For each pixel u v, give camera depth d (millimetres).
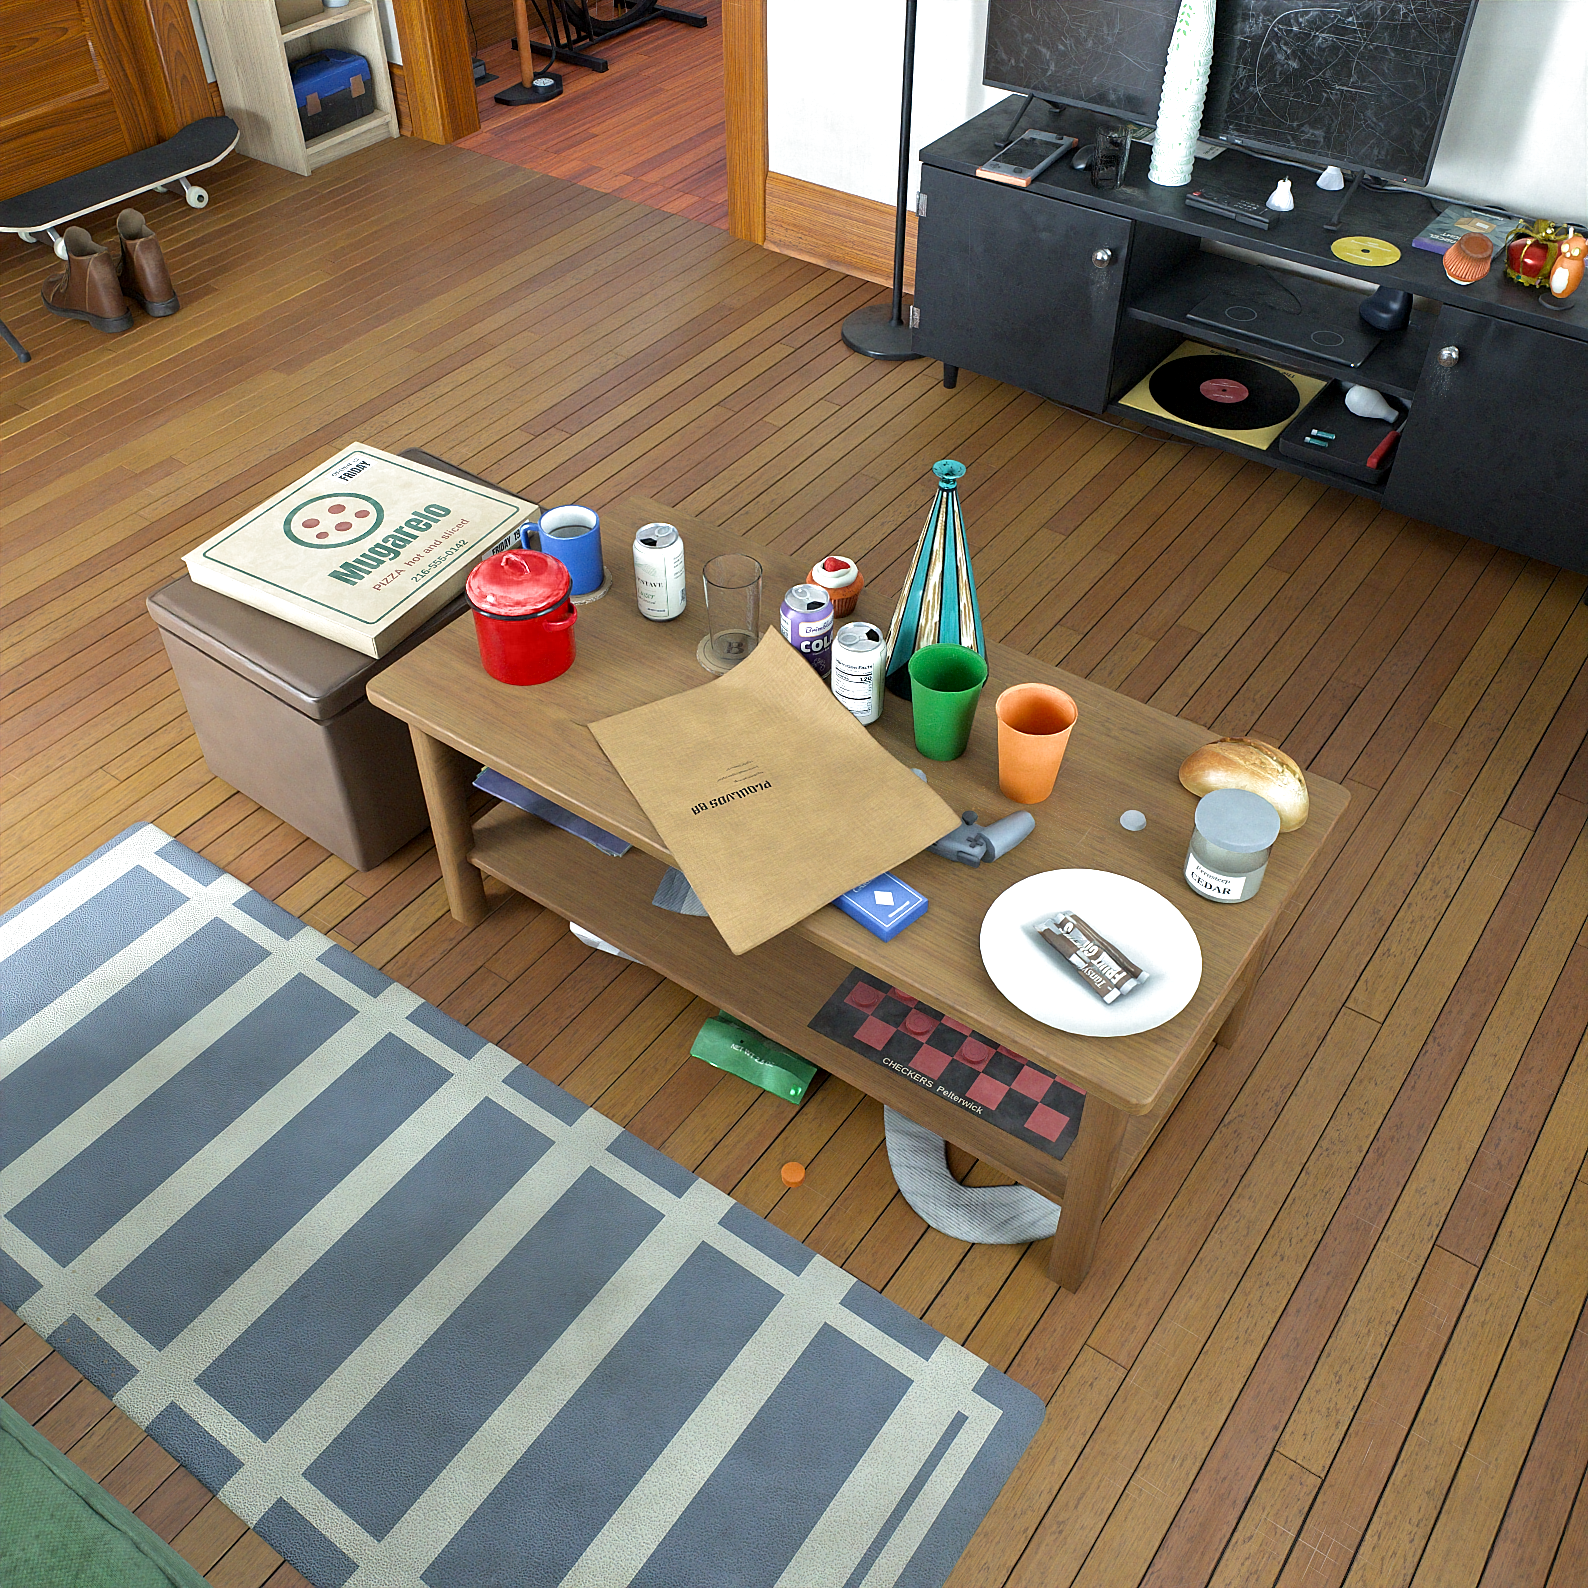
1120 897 1696
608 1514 1668
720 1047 2094
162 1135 2018
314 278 3809
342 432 3287
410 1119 2033
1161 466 3168
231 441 3269
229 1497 1685
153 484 3147
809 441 3247
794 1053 2099
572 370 3471
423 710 1944
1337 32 2670
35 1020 2155
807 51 3550
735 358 3505
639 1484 1691
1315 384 3181
